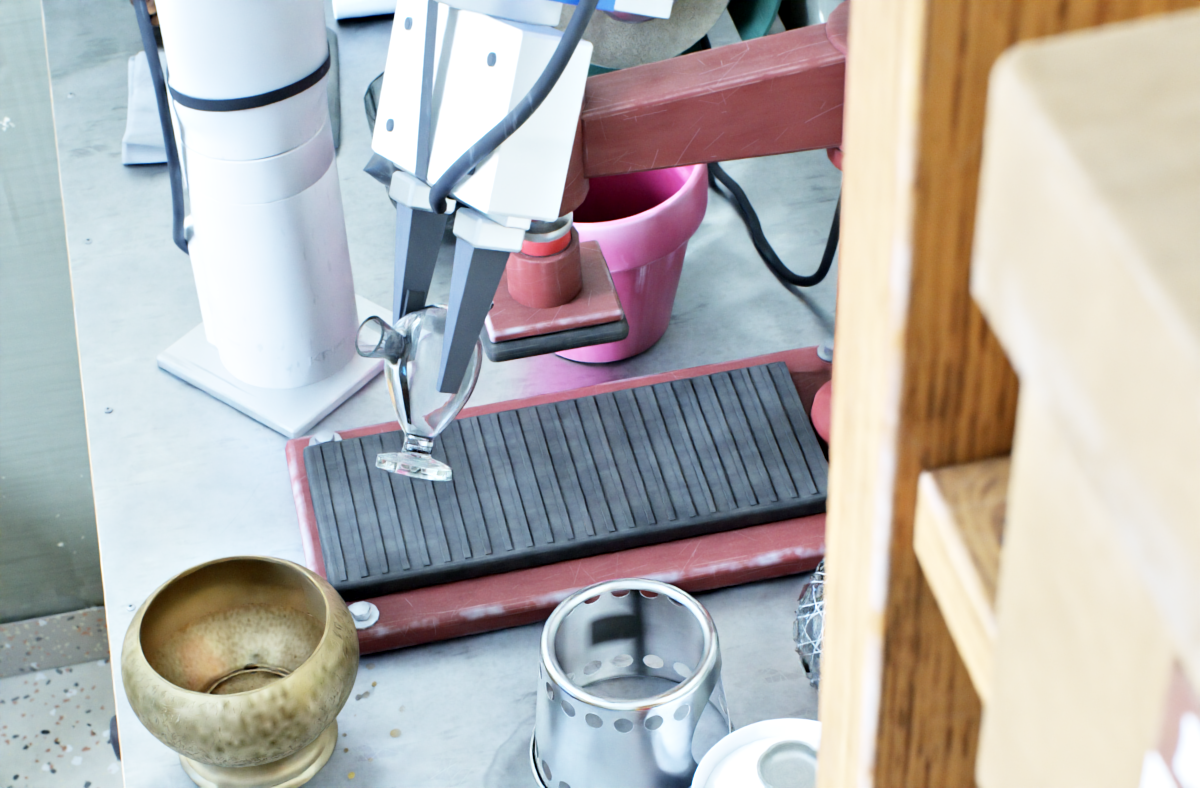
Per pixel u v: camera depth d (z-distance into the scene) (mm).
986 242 278
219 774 1294
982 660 375
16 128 2023
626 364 1517
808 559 1370
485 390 1509
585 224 1412
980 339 375
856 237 381
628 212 1545
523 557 1361
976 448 392
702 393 1443
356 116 1721
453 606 1353
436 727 1318
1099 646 284
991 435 391
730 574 1366
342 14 1791
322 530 1382
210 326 1531
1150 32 265
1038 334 267
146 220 1651
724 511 1372
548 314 1287
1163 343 234
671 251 1443
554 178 977
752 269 1575
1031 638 308
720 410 1430
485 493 1394
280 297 1456
